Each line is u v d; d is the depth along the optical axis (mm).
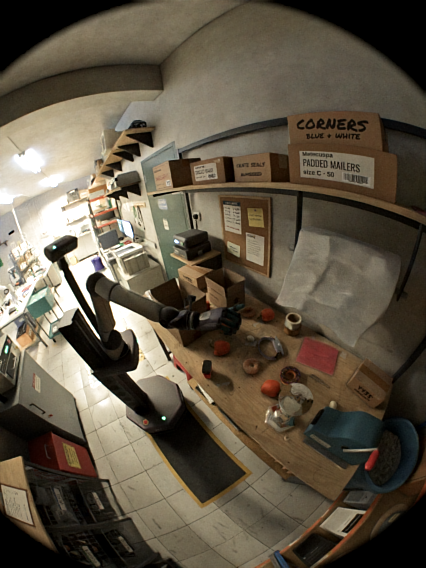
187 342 994
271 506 606
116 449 1107
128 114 1400
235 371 828
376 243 484
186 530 497
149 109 1100
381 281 339
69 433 961
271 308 1156
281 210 803
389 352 546
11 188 1902
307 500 557
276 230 889
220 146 861
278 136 581
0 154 724
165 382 1453
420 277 347
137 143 1554
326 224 645
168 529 497
